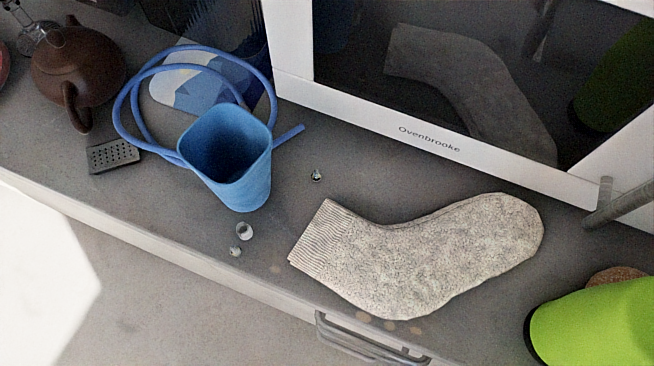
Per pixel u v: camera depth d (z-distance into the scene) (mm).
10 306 1198
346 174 417
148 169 412
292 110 446
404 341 356
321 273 362
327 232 377
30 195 1081
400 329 359
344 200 406
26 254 1262
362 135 436
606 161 322
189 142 327
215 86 452
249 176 313
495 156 376
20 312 1192
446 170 423
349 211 389
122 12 462
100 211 395
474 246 376
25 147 418
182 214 395
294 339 1192
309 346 1185
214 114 333
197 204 399
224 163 388
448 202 409
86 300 1214
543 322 325
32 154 415
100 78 403
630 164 314
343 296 358
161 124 434
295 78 391
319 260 366
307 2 299
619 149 305
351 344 564
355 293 356
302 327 1206
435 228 382
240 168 410
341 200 406
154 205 397
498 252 375
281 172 416
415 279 362
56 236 1288
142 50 473
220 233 389
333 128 439
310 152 426
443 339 357
